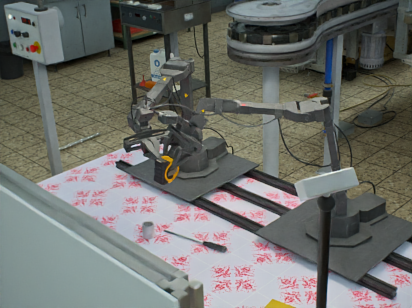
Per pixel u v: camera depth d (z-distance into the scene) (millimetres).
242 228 2081
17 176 963
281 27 3161
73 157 4438
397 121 4771
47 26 3025
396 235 1943
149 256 753
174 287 696
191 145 1775
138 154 2649
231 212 2125
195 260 1931
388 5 3826
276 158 3507
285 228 2007
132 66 5209
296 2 3274
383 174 4001
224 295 1770
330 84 3722
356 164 4145
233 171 2387
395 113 4888
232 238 2033
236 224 2097
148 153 1914
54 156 3447
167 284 701
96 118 5099
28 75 6233
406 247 1944
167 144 1858
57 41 3088
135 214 2199
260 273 1856
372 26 3842
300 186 895
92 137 4705
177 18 4744
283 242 1935
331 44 3619
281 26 3177
